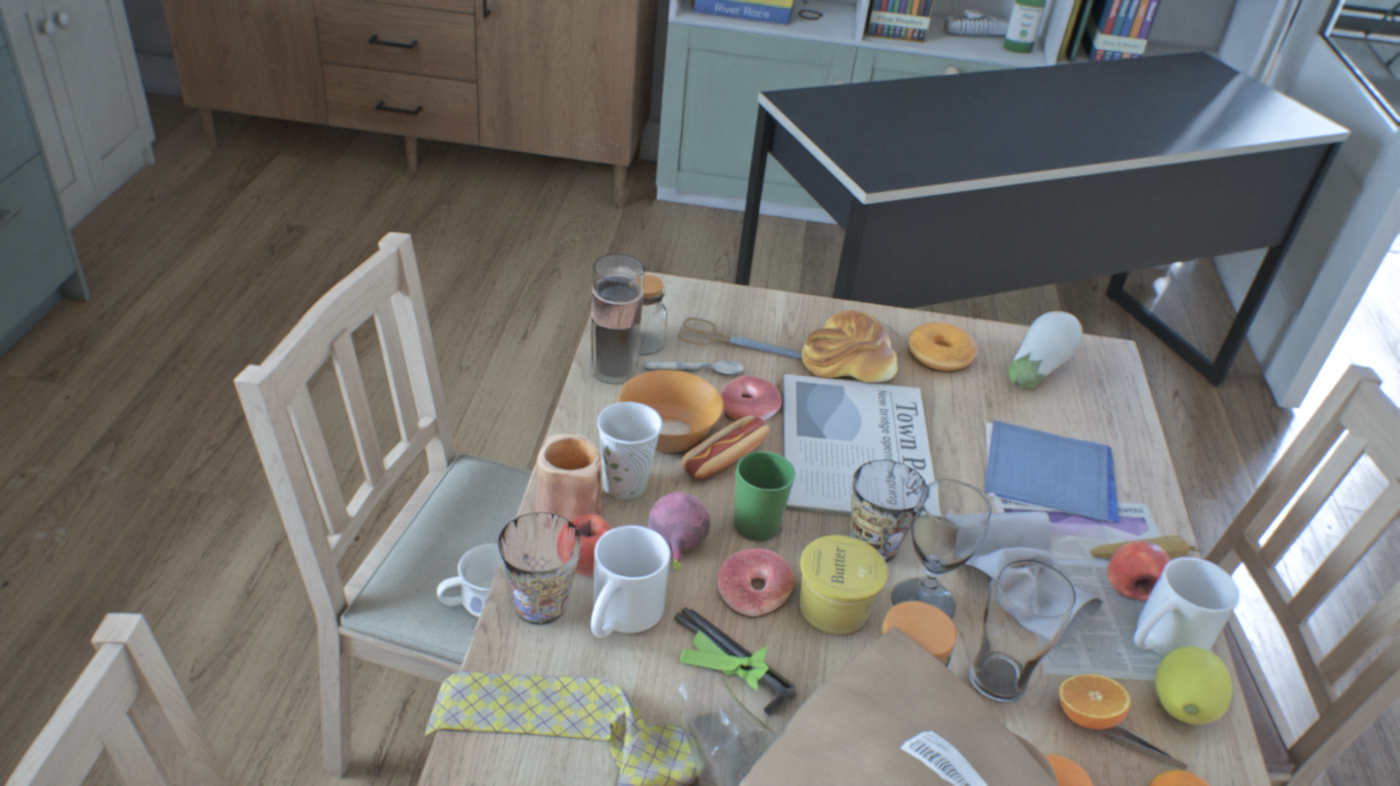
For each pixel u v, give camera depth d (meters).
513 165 3.688
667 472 1.474
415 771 1.941
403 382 1.742
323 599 1.607
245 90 3.396
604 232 3.401
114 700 1.061
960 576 1.370
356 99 3.363
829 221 3.547
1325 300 2.797
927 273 2.345
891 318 1.800
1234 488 2.702
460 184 3.561
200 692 2.030
